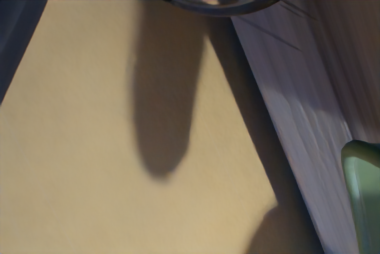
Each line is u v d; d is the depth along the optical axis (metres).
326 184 0.225
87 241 0.198
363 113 0.203
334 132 0.212
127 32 0.203
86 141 0.196
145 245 0.211
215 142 0.227
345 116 0.207
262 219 0.243
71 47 0.192
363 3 0.184
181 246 0.220
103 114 0.199
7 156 0.181
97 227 0.200
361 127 0.206
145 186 0.210
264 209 0.243
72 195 0.194
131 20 0.204
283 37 0.203
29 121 0.184
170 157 0.215
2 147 0.180
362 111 0.203
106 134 0.200
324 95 0.207
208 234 0.227
